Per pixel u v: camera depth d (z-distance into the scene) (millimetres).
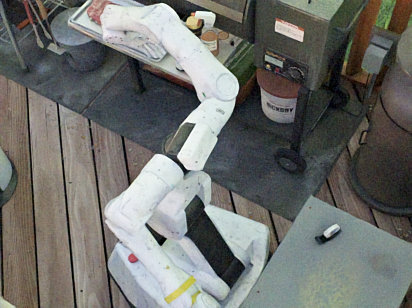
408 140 2483
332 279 2130
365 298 2091
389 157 2651
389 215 2995
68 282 2855
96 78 3489
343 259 2167
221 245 2327
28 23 3484
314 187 3082
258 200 3051
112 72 3509
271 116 3051
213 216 2599
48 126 3326
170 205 1970
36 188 3124
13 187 3119
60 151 3239
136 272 2476
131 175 3150
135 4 2657
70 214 3042
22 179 3154
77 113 3367
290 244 2203
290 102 2890
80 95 3428
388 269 2144
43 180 3148
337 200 3044
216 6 2434
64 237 2976
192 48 1768
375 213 3002
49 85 3471
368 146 2781
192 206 2130
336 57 2633
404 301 2766
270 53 2554
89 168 3179
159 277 1935
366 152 2825
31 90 3460
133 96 3414
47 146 3257
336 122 3287
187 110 3354
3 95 3447
